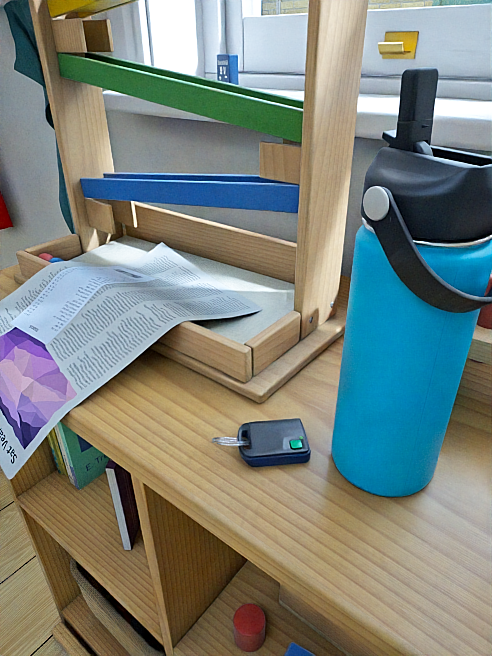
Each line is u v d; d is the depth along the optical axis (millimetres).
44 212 1099
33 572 1087
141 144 801
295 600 591
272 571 290
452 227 219
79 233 635
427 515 306
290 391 416
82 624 932
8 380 443
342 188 428
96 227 629
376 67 640
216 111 429
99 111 599
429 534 294
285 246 517
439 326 246
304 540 291
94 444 388
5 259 1347
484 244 235
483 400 402
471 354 362
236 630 560
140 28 683
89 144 603
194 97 438
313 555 283
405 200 221
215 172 724
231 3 733
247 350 391
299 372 440
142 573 661
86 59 509
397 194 223
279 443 346
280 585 600
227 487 327
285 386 422
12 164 1100
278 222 689
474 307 233
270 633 592
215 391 417
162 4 689
